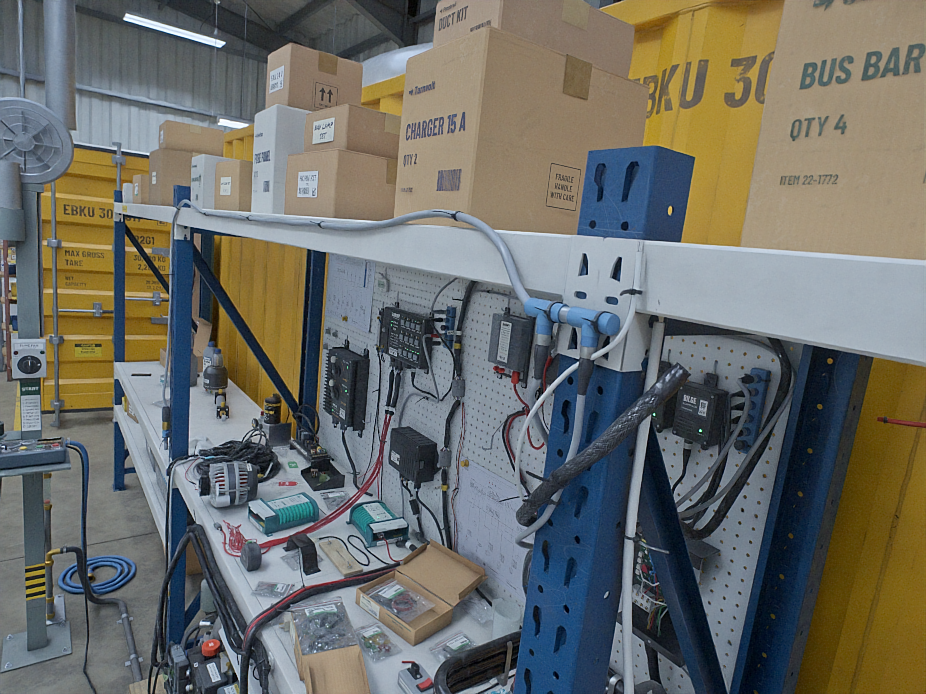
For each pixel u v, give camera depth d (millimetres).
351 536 1885
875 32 423
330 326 2515
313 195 1181
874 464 971
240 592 1545
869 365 876
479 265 687
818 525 895
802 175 466
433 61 808
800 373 911
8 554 3254
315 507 1947
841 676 1011
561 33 793
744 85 1164
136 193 3189
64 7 2195
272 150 1406
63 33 2209
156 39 8779
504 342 1513
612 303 531
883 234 422
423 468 1843
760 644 1029
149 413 3038
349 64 1477
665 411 1133
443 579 1598
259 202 1512
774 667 1010
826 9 450
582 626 572
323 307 2827
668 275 482
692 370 1129
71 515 3728
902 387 932
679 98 1240
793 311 403
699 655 852
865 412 998
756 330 424
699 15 1201
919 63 402
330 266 2499
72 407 5163
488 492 1648
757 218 496
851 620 997
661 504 703
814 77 456
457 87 760
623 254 516
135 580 3148
